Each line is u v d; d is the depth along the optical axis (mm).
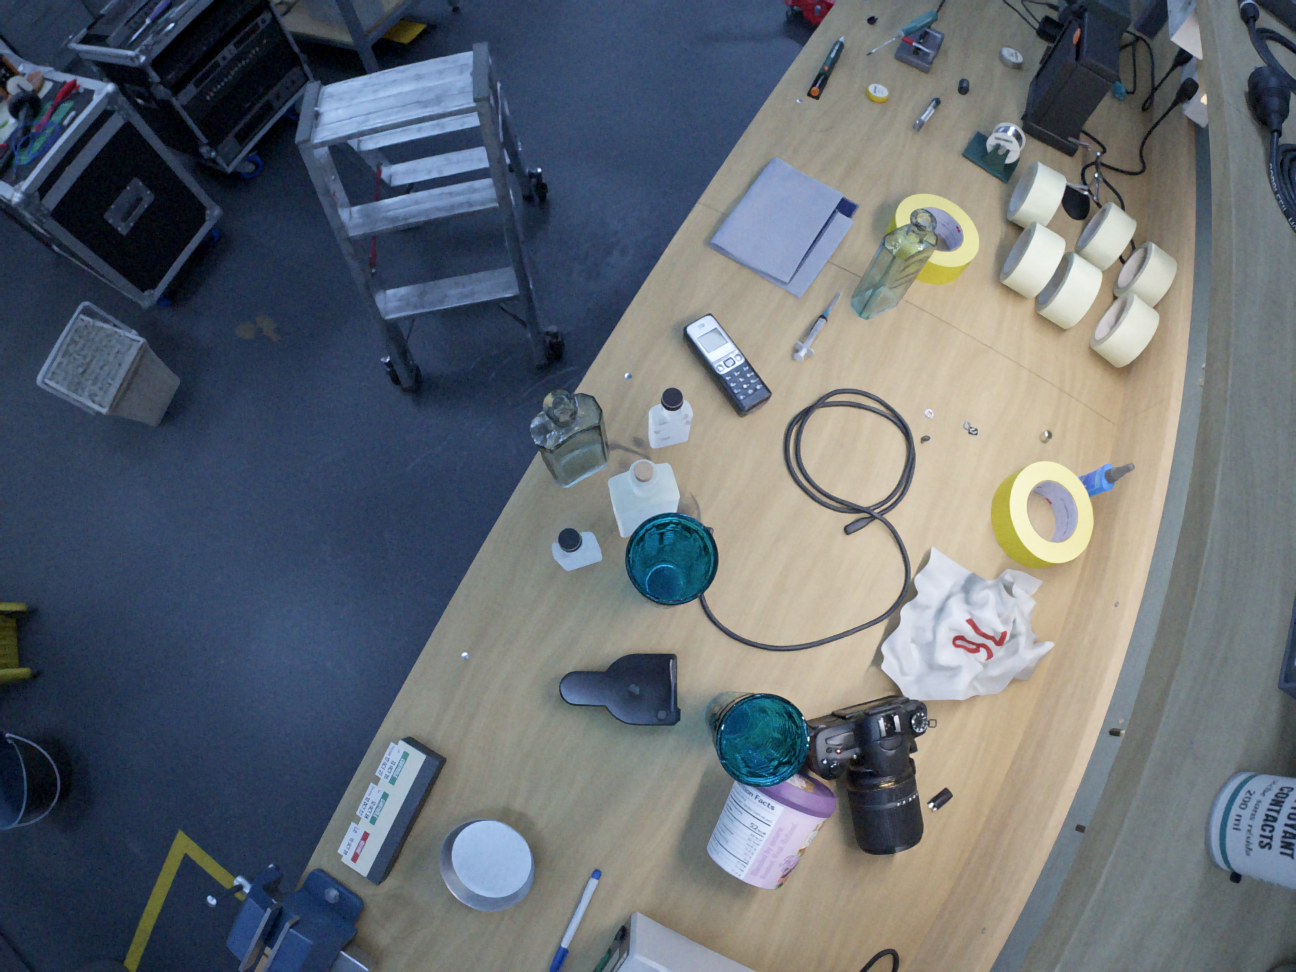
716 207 856
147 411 1687
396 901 633
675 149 1981
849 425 770
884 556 728
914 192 865
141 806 1461
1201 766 219
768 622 712
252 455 1730
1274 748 217
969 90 932
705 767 672
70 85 1200
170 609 1614
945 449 761
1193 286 691
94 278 1941
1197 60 497
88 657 1574
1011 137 810
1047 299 802
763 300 816
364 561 1646
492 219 1917
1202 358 626
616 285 1843
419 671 703
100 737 1511
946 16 992
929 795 655
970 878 602
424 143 2019
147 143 1414
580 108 2042
